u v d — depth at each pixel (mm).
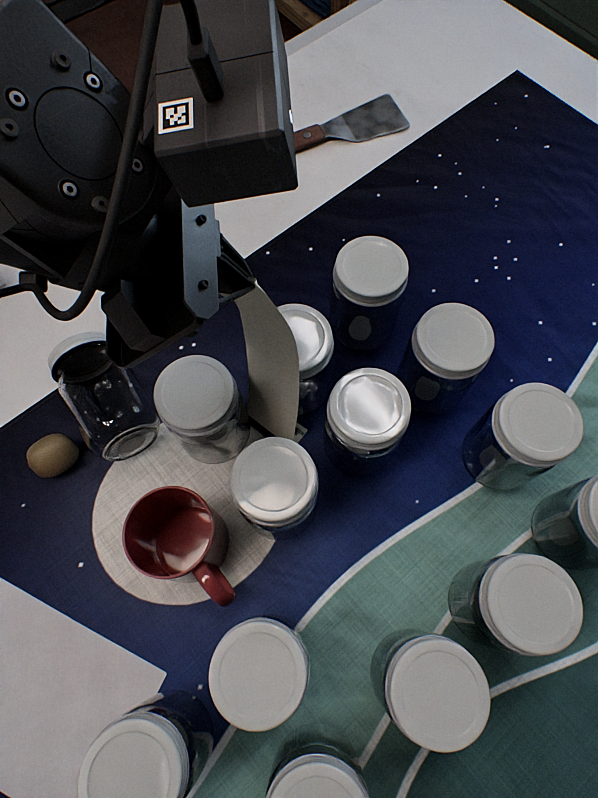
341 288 512
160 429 586
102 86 185
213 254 268
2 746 475
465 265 664
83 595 522
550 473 564
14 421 591
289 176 191
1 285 645
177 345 625
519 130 748
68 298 653
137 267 265
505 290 650
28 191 170
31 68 169
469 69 797
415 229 685
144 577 528
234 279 325
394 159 730
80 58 180
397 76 793
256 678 378
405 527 544
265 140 173
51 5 1964
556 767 466
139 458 574
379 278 504
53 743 475
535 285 652
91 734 478
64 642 506
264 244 680
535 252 670
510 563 405
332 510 551
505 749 471
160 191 224
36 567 533
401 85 786
